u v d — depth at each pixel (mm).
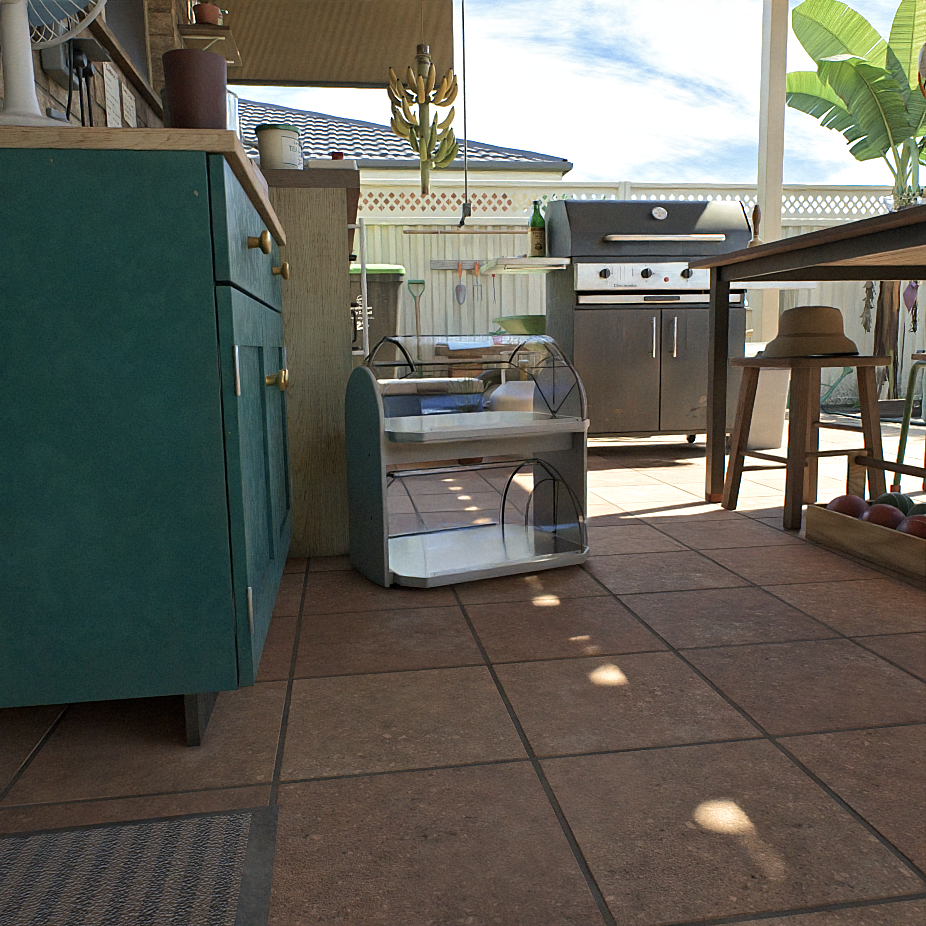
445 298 6403
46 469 976
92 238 949
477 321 6446
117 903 734
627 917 721
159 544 1008
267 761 1006
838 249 1884
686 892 753
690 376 3607
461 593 1677
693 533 2166
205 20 3281
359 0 3738
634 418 3595
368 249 6272
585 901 743
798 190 6701
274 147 1899
